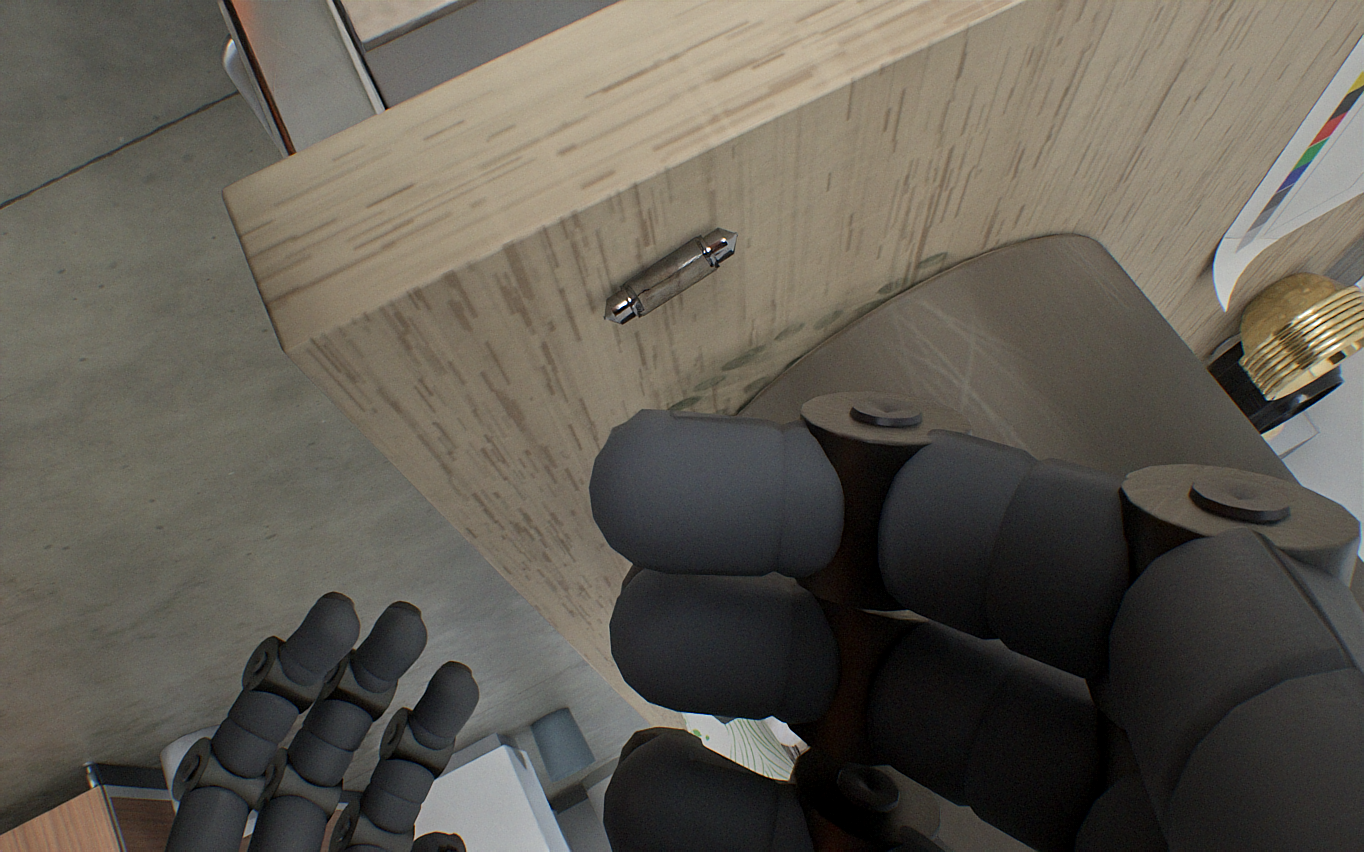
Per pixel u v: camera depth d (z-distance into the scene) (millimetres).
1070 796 71
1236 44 289
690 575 84
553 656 4803
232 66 514
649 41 223
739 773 85
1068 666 66
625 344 274
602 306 251
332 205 216
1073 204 336
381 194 216
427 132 220
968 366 312
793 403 335
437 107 222
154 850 3253
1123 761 68
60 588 2182
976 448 70
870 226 281
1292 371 561
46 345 1546
